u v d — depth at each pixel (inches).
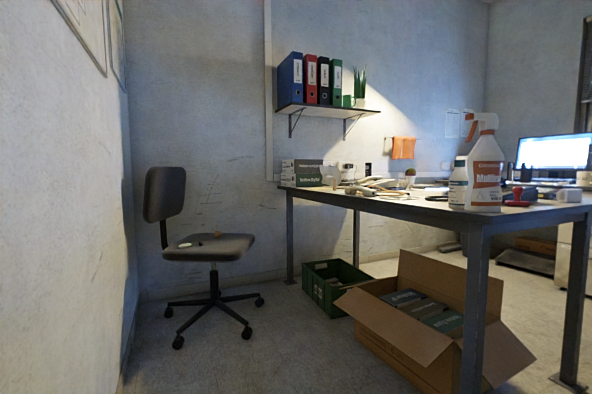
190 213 73.59
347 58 89.21
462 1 108.10
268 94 78.77
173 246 56.81
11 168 15.47
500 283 42.33
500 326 40.96
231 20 73.81
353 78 90.75
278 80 78.93
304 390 42.15
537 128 101.85
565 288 76.27
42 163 19.34
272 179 81.35
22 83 17.11
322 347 52.27
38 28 19.69
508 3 108.63
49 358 19.03
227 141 75.97
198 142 72.95
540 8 99.55
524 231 106.96
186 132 71.57
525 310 65.36
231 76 74.99
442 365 38.39
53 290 20.16
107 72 40.78
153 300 71.36
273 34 78.74
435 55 104.65
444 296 49.99
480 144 29.43
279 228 84.40
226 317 63.08
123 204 52.66
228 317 63.07
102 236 35.35
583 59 91.70
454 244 117.50
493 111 115.25
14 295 15.19
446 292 49.67
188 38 69.96
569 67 93.12
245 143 78.03
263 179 81.06
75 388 23.60
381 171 98.66
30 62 18.27
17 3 16.95
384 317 44.21
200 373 45.79
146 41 66.33
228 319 62.23
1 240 14.25
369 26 91.62
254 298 72.27
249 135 78.31
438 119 108.05
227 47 73.96
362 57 91.50
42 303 18.38
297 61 69.99
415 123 103.36
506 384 43.07
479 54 114.59
